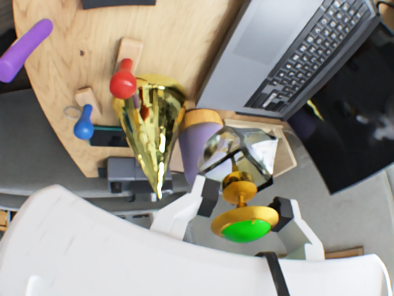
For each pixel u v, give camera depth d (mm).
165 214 67
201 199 82
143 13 132
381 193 224
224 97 256
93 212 51
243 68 207
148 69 203
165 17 143
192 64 212
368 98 173
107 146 330
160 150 204
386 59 116
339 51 182
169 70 214
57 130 250
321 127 272
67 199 51
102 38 142
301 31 154
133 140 205
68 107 212
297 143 486
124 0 101
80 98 191
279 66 210
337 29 142
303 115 300
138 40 156
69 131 264
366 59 151
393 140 145
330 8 113
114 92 143
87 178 540
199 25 160
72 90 190
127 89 144
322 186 403
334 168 263
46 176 468
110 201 661
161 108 211
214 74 209
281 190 560
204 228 1220
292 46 177
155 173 198
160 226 62
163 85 216
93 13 111
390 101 136
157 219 64
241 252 767
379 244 190
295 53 188
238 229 71
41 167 473
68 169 522
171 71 216
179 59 201
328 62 204
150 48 175
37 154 485
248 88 245
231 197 100
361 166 210
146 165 199
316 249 60
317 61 203
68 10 93
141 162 203
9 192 393
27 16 66
